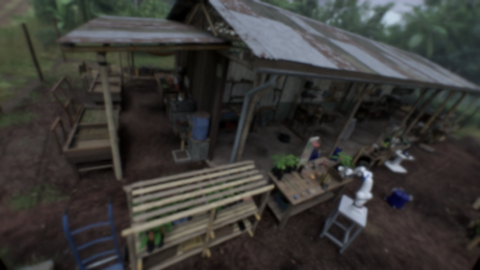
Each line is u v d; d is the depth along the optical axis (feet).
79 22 45.483
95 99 16.663
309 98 25.432
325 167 12.905
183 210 8.035
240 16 9.841
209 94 13.885
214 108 13.213
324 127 26.319
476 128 45.292
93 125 12.260
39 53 26.378
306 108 21.649
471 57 76.583
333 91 26.796
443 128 28.656
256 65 6.729
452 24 67.599
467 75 87.410
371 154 18.194
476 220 15.109
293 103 24.324
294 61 7.702
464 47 75.090
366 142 24.715
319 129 25.297
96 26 11.329
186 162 14.061
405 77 13.758
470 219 15.056
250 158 16.331
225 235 9.534
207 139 14.154
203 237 9.179
